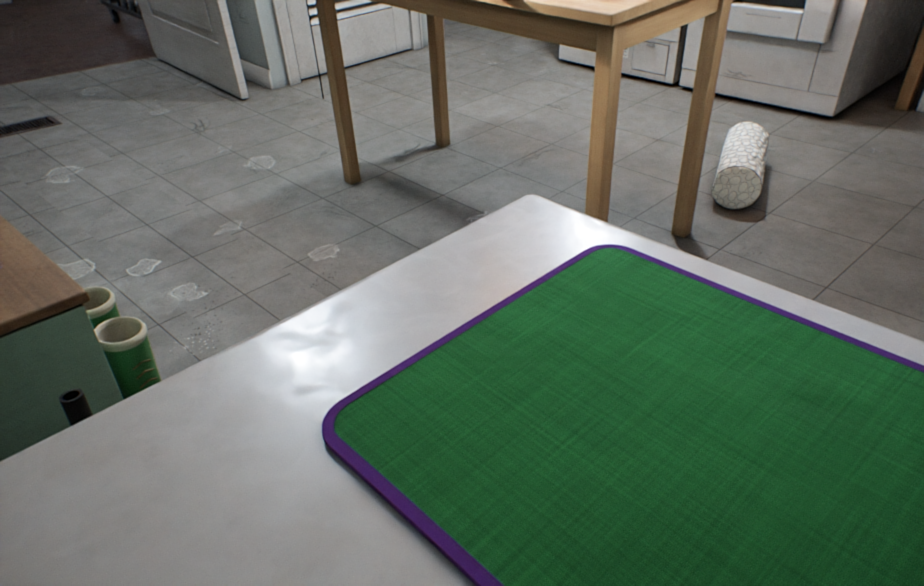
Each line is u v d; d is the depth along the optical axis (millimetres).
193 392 420
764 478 350
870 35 2860
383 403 400
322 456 374
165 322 1935
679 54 3305
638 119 3066
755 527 327
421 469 359
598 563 313
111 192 2608
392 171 2709
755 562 313
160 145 2967
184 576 322
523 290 490
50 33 4401
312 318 477
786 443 368
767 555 316
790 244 2167
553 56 3876
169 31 3689
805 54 2905
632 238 552
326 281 2078
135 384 1544
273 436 388
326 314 481
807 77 2934
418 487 350
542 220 582
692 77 3278
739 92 3153
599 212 1798
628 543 321
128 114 3270
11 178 2718
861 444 368
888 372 412
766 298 480
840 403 392
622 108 3184
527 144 2887
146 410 410
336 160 2808
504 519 333
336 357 442
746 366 418
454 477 354
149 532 342
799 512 334
